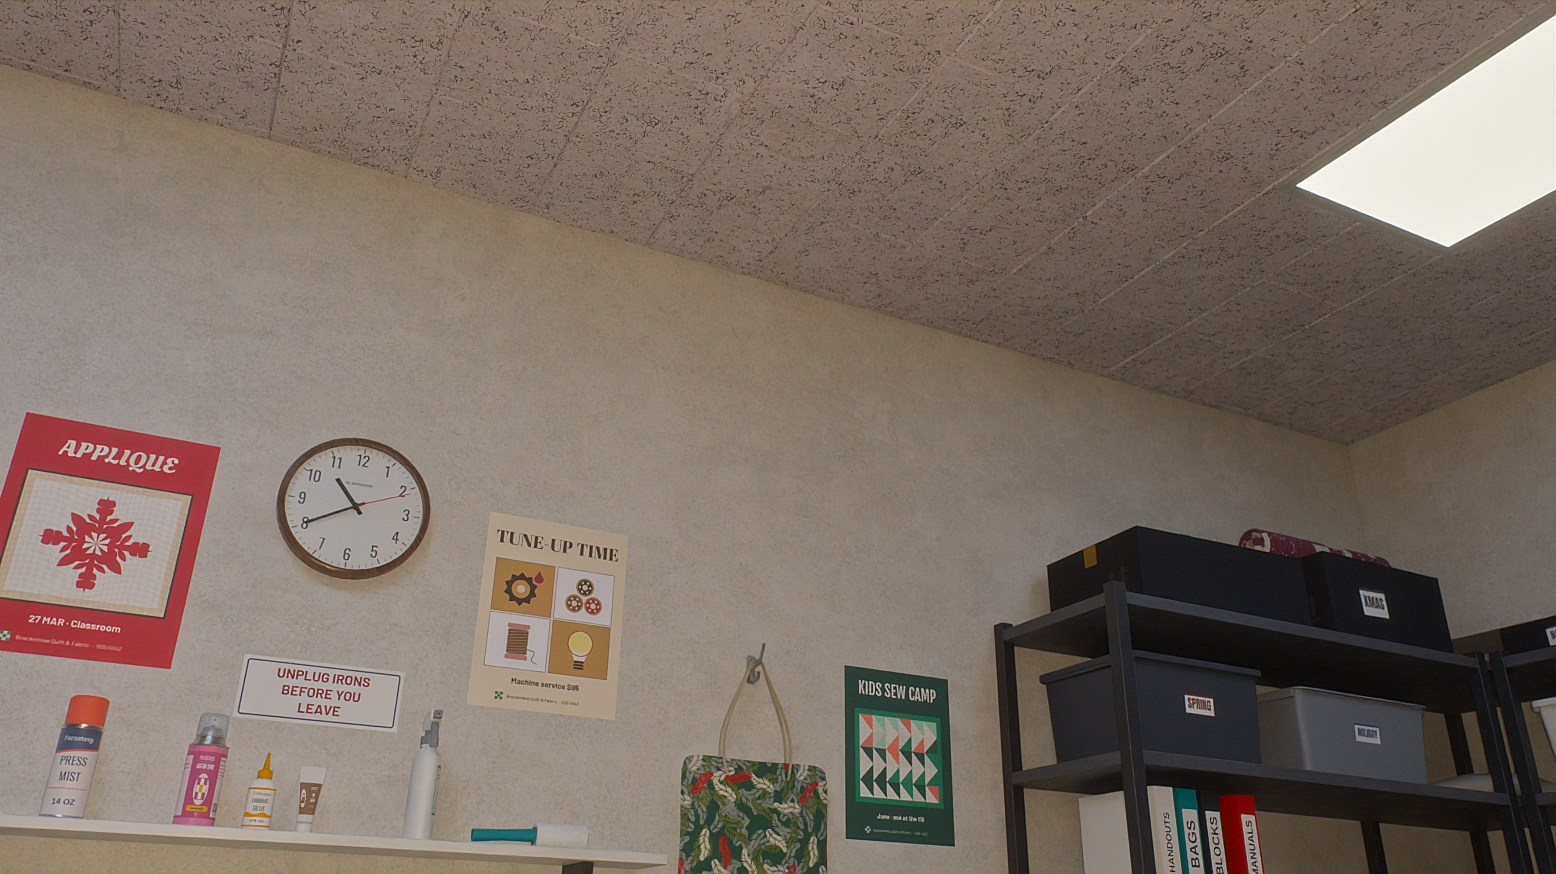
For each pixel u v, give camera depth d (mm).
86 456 2231
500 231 2822
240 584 2275
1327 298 3161
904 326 3308
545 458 2663
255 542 2315
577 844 2270
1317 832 3333
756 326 3070
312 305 2542
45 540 2150
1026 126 2540
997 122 2529
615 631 2589
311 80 2447
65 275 2332
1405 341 3368
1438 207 2764
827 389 3102
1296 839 3287
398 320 2620
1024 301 3207
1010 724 2935
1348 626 3079
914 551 3042
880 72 2394
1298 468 3881
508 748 2395
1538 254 2950
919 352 3298
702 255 3031
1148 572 2835
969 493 3196
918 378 3262
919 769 2814
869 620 2903
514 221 2849
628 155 2658
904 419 3186
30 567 2124
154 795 2086
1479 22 2238
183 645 2192
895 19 2261
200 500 2296
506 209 2851
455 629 2432
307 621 2307
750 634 2739
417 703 2345
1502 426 3557
